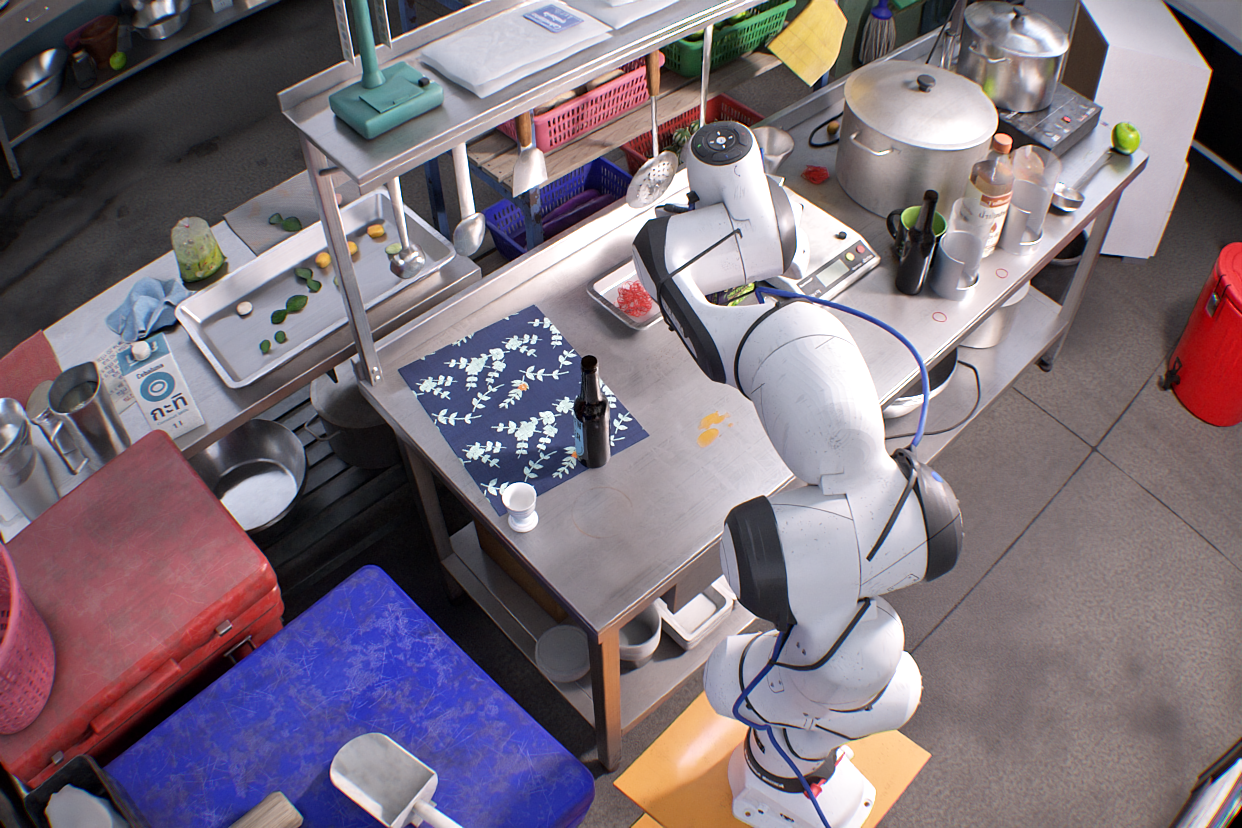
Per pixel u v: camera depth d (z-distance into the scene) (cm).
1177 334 285.5
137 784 113.2
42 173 356.5
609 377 172.0
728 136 108.3
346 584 134.9
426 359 175.2
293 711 122.1
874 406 84.2
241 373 173.7
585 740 210.0
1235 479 247.7
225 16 389.4
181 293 185.9
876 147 188.1
